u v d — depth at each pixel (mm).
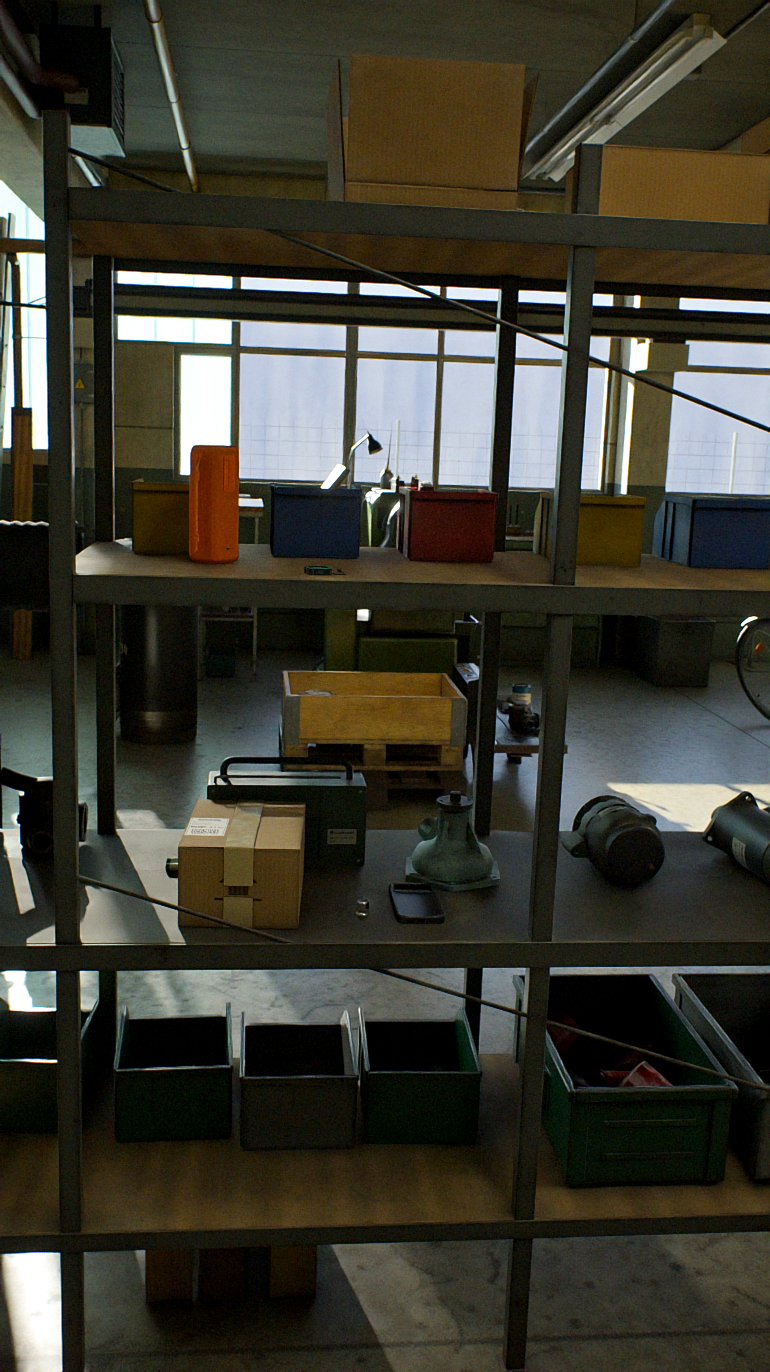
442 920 2168
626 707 8027
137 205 1822
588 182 1880
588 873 2449
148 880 2327
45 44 5437
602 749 6901
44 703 7551
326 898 2268
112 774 2558
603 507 2317
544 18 5425
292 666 9030
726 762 6712
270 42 5893
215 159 8482
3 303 8381
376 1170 2339
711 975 2763
